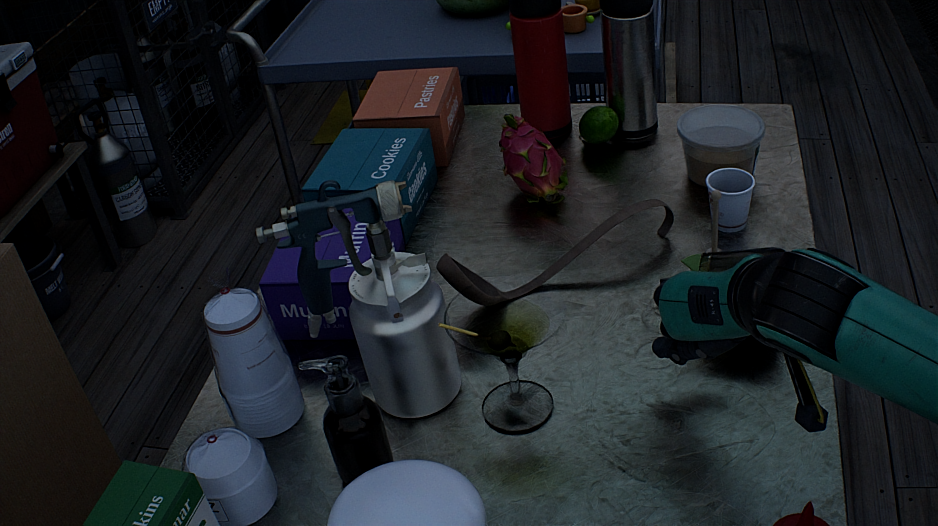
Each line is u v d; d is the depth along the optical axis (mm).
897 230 2533
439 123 1341
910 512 1781
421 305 917
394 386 951
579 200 1272
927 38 3504
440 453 938
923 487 1826
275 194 3086
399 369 935
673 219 1172
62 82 4218
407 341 915
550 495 879
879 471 1881
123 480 774
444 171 1375
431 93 1393
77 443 1407
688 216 1213
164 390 2367
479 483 901
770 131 1362
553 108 1381
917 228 2530
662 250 1161
